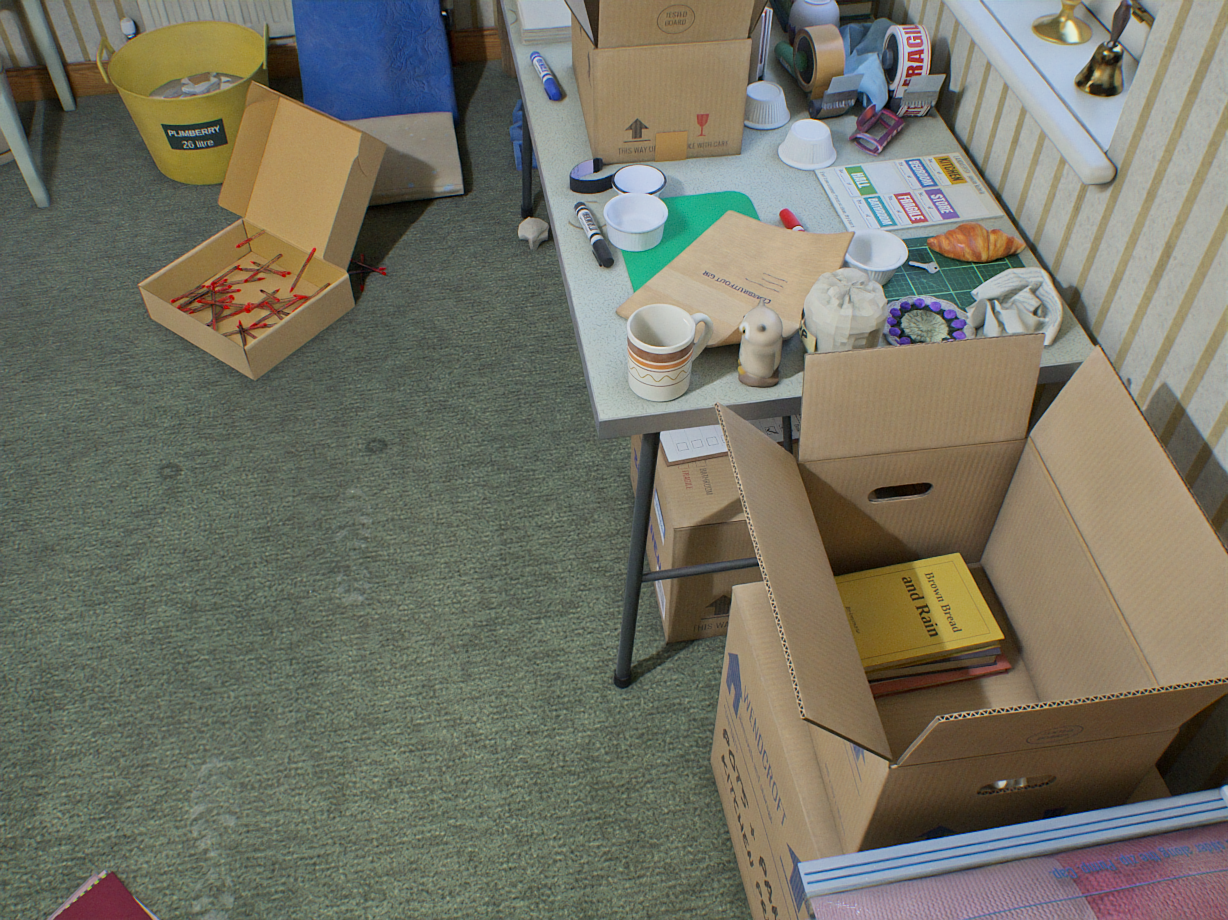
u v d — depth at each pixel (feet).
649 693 6.583
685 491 6.181
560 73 6.359
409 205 9.716
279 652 6.756
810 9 6.308
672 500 6.138
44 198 9.632
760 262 5.210
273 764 6.276
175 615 6.926
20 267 9.149
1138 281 4.674
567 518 7.444
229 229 8.991
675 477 6.247
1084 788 3.938
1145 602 3.862
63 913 5.700
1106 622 4.074
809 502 4.285
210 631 6.851
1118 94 5.063
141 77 9.928
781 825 4.808
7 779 6.205
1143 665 3.857
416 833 6.017
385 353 8.486
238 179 8.828
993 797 3.881
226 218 9.588
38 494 7.561
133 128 10.504
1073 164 4.773
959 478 4.676
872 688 4.658
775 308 4.995
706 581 6.403
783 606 3.585
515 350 8.512
